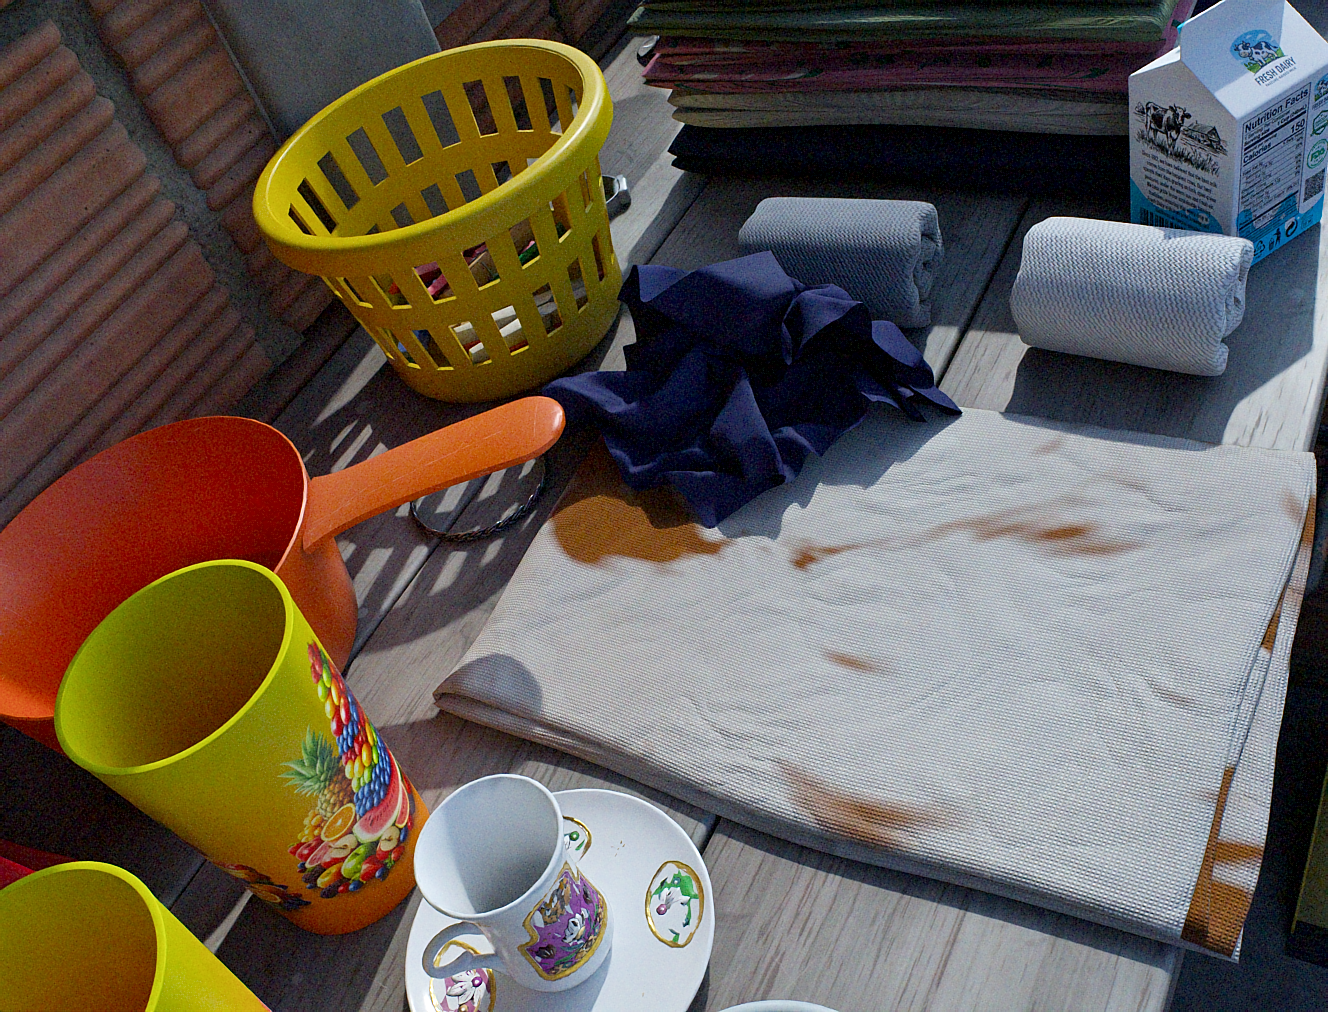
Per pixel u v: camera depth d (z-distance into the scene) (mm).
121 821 507
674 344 556
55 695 536
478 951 417
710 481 526
